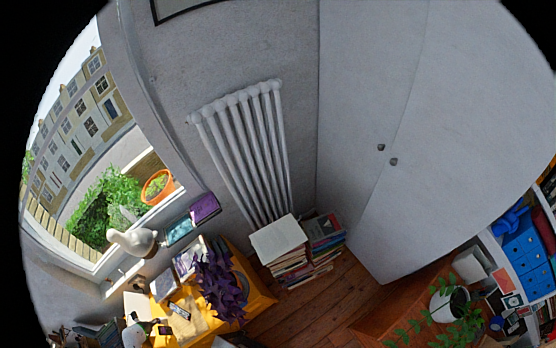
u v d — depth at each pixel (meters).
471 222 0.463
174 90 0.405
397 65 0.400
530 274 0.249
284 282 1.078
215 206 0.910
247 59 0.488
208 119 0.504
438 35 0.201
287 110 0.798
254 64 0.521
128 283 0.738
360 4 0.292
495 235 0.434
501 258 0.409
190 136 0.582
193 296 0.859
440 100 0.347
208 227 1.023
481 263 0.616
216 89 0.513
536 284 0.206
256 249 0.696
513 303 0.334
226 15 0.293
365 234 1.176
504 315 0.466
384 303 1.206
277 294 1.441
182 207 0.925
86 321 0.447
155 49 0.240
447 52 0.222
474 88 0.230
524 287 0.279
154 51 0.243
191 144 0.609
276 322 1.315
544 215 0.182
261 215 1.120
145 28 0.148
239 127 0.601
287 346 1.206
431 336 0.585
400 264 1.012
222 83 0.509
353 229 1.343
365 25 0.358
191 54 0.346
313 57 0.627
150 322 0.590
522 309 0.267
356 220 1.234
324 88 0.753
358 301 1.384
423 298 0.694
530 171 0.178
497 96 0.180
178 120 0.499
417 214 0.698
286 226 0.745
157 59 0.274
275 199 1.171
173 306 0.793
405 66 0.380
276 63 0.568
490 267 0.554
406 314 0.666
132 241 0.634
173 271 0.896
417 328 0.551
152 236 0.746
